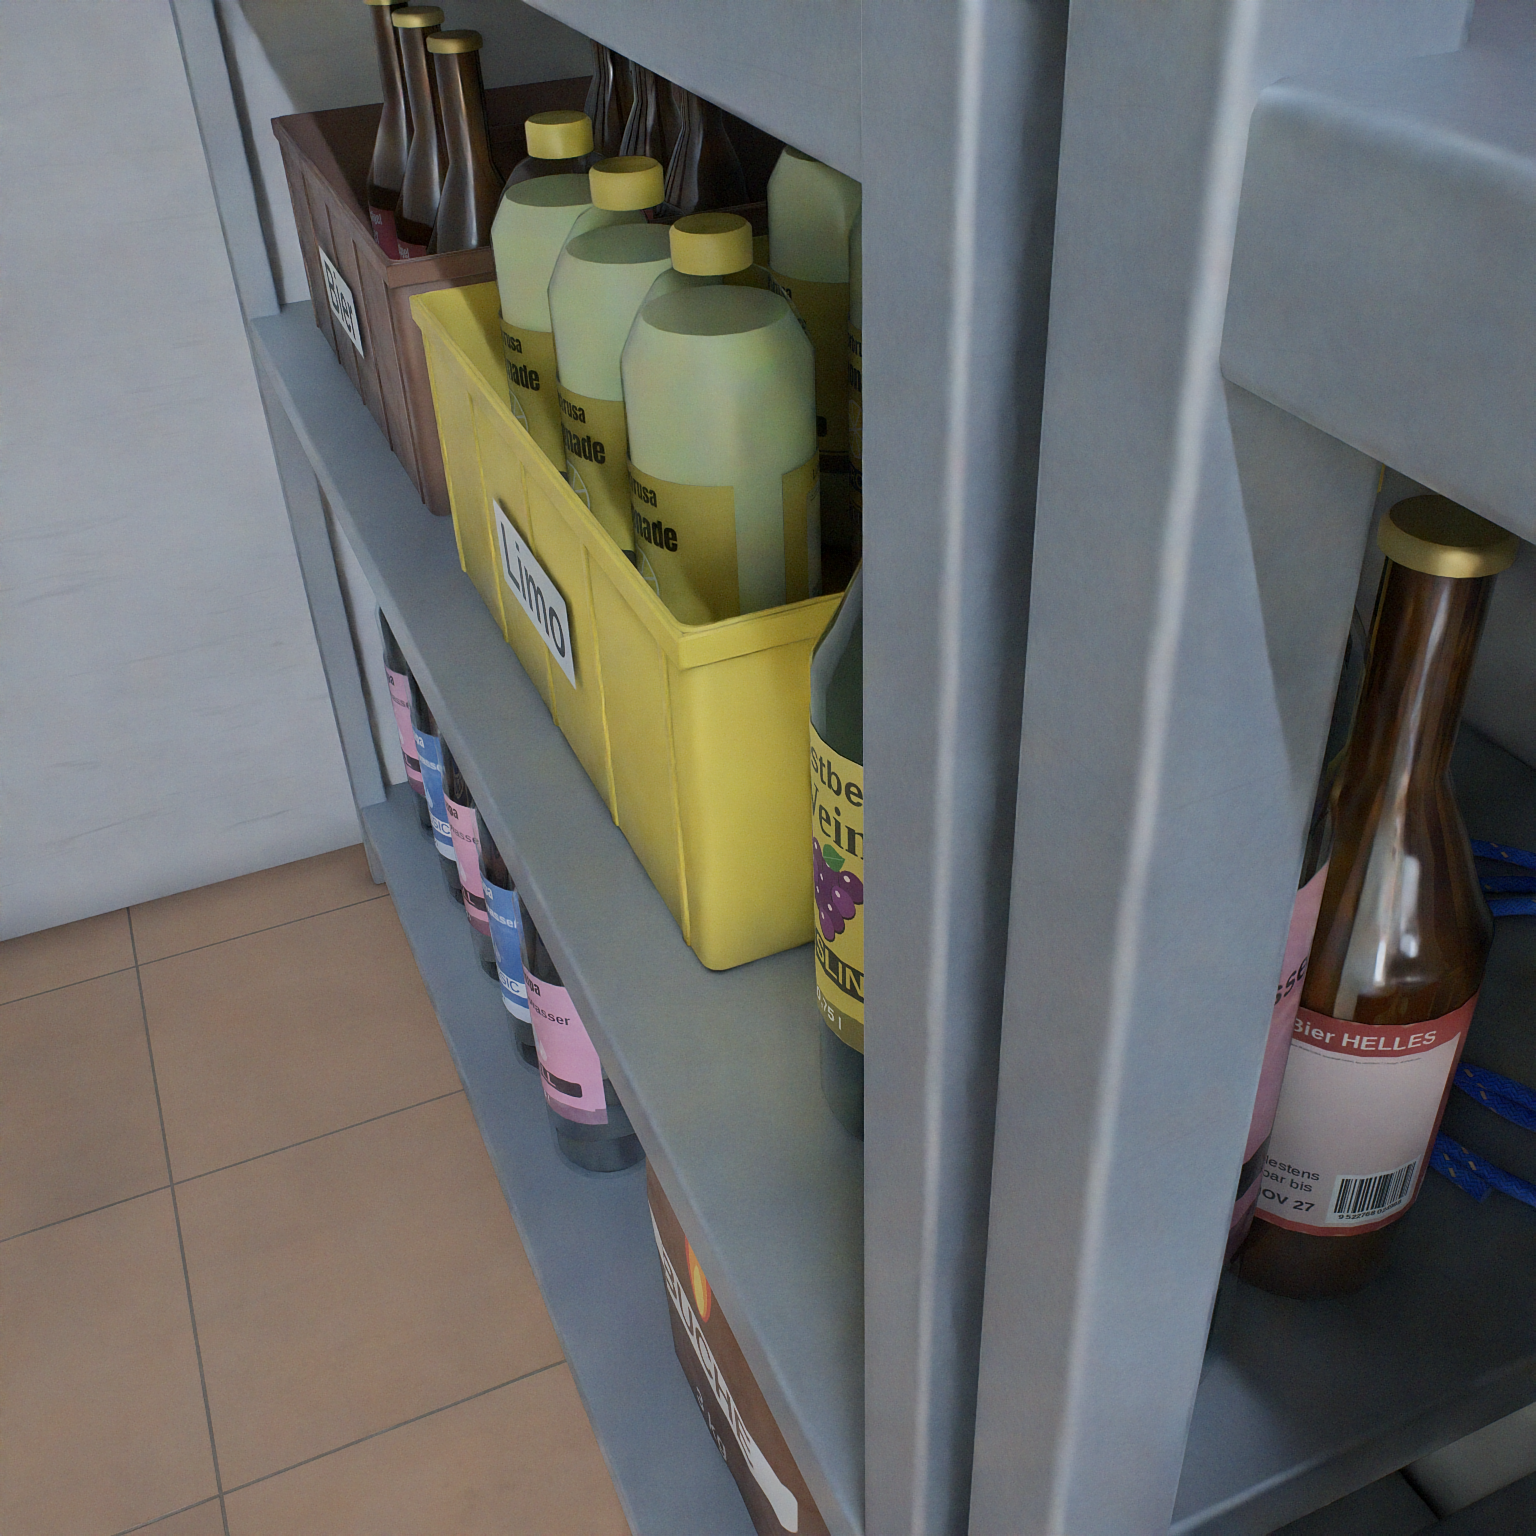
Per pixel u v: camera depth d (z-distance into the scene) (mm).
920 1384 345
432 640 865
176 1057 1455
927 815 259
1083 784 208
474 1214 1295
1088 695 201
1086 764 206
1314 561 186
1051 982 232
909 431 229
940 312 211
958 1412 355
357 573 1547
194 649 1520
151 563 1460
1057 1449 280
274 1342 1203
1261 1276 501
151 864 1622
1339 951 426
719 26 261
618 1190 1184
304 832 1675
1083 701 203
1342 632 195
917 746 255
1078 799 210
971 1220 318
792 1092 585
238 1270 1259
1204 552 178
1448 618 383
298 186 1164
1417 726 401
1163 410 171
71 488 1397
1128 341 173
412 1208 1303
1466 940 427
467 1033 1325
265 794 1632
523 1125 1239
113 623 1475
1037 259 208
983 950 276
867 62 212
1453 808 419
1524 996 612
